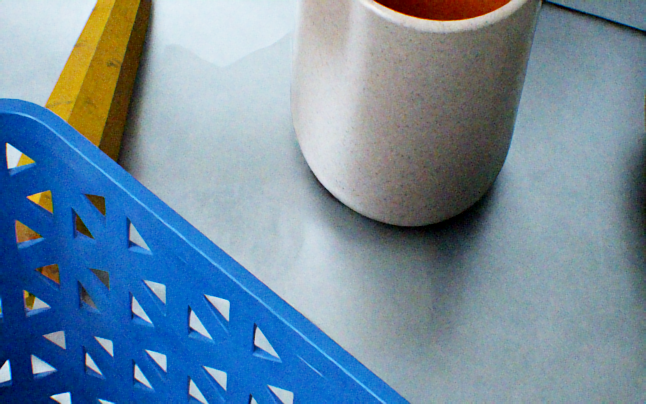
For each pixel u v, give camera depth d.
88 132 0.437
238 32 0.503
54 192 0.337
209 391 0.337
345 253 0.457
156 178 0.466
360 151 0.437
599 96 0.502
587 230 0.471
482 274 0.457
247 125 0.481
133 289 0.336
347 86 0.425
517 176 0.480
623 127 0.496
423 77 0.411
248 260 0.452
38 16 0.498
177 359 0.339
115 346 0.355
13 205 0.343
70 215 0.338
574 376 0.440
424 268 0.457
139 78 0.488
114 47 0.463
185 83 0.488
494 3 0.479
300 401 0.314
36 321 0.368
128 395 0.364
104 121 0.443
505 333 0.446
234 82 0.491
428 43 0.402
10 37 0.492
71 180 0.330
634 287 0.460
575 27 0.519
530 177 0.480
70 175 0.329
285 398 0.427
